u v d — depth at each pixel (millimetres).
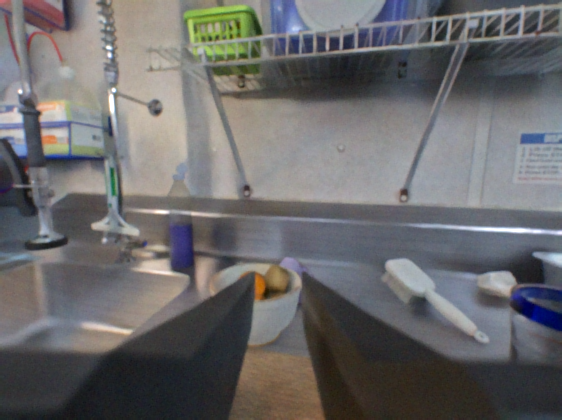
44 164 605
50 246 604
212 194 882
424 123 709
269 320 369
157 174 919
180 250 713
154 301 721
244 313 77
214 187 877
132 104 902
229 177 859
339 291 598
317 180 796
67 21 907
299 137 790
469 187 705
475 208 701
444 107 692
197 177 886
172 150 893
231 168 853
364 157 756
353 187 775
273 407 296
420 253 697
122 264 750
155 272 707
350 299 561
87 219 936
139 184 942
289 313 392
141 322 742
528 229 636
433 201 731
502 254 653
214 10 536
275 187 829
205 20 551
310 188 804
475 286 633
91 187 993
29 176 588
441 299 485
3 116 824
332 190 790
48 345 702
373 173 757
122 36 874
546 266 569
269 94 791
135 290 731
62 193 1029
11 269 704
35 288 755
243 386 325
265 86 791
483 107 671
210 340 51
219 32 553
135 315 744
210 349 52
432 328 458
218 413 58
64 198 988
